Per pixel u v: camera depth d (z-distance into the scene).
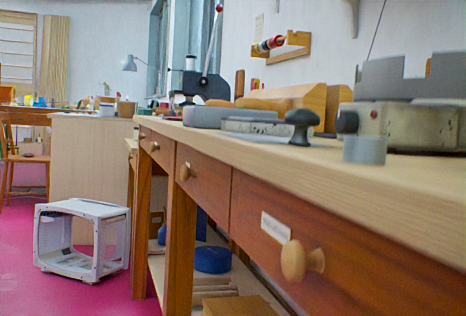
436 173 0.293
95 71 8.860
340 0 1.739
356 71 0.554
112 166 3.224
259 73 2.612
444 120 0.462
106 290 2.441
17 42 8.460
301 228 0.433
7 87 4.885
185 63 5.748
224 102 1.312
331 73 1.786
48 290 2.392
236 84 1.576
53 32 8.412
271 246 0.505
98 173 3.203
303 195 0.351
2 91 4.876
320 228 0.396
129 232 2.683
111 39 8.889
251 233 0.573
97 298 2.332
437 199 0.212
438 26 1.222
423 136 0.457
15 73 8.494
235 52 3.109
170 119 1.432
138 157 2.287
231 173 0.674
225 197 0.697
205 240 2.716
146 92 9.057
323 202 0.319
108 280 2.584
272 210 0.507
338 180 0.301
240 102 1.002
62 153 3.130
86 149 3.169
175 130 0.973
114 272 2.681
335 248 0.370
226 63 3.327
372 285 0.318
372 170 0.285
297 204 0.443
